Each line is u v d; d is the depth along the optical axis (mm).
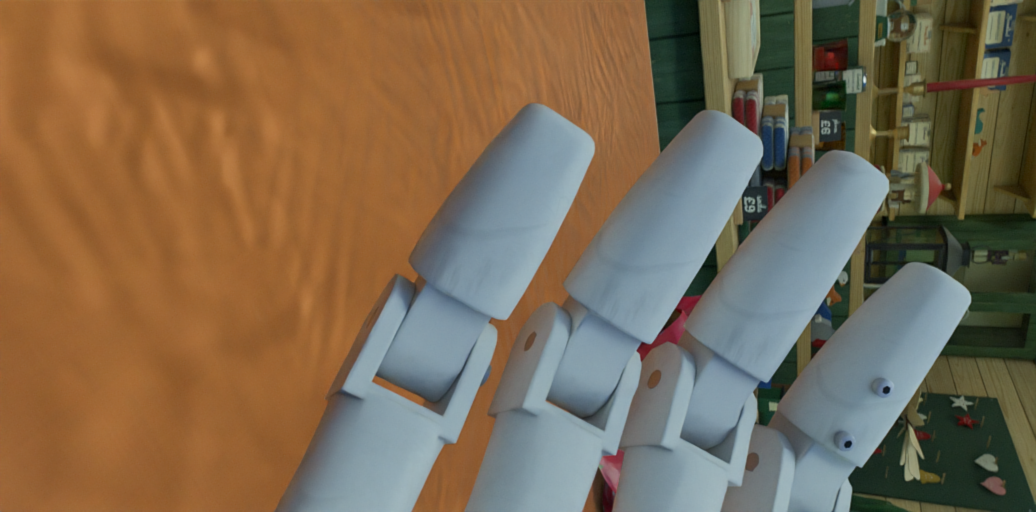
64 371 127
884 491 2608
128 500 139
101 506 133
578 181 72
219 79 160
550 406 77
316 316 192
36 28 122
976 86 1348
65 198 127
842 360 91
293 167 183
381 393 68
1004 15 2637
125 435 138
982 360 3162
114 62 136
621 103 510
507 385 83
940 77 2874
